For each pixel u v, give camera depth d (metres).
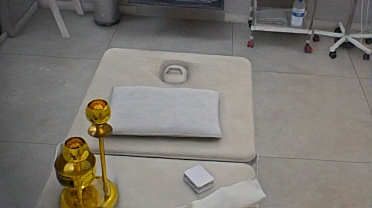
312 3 3.974
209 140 1.824
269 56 3.639
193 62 2.275
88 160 1.551
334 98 3.248
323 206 2.436
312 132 2.924
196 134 1.784
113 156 1.719
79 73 3.229
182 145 1.793
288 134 2.888
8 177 2.413
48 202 1.516
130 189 1.582
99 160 1.688
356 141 2.889
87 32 3.699
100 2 3.696
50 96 2.993
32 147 2.605
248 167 1.731
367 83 3.443
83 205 1.470
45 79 3.138
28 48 3.434
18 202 2.289
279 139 2.842
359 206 2.458
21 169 2.465
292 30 3.655
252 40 3.704
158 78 2.143
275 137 2.854
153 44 3.636
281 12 3.815
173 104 1.852
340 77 3.478
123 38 3.671
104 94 2.006
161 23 3.929
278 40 3.863
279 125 2.953
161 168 1.679
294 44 3.830
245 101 2.061
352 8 3.661
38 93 3.007
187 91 1.951
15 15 3.540
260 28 3.643
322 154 2.765
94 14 3.801
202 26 3.948
